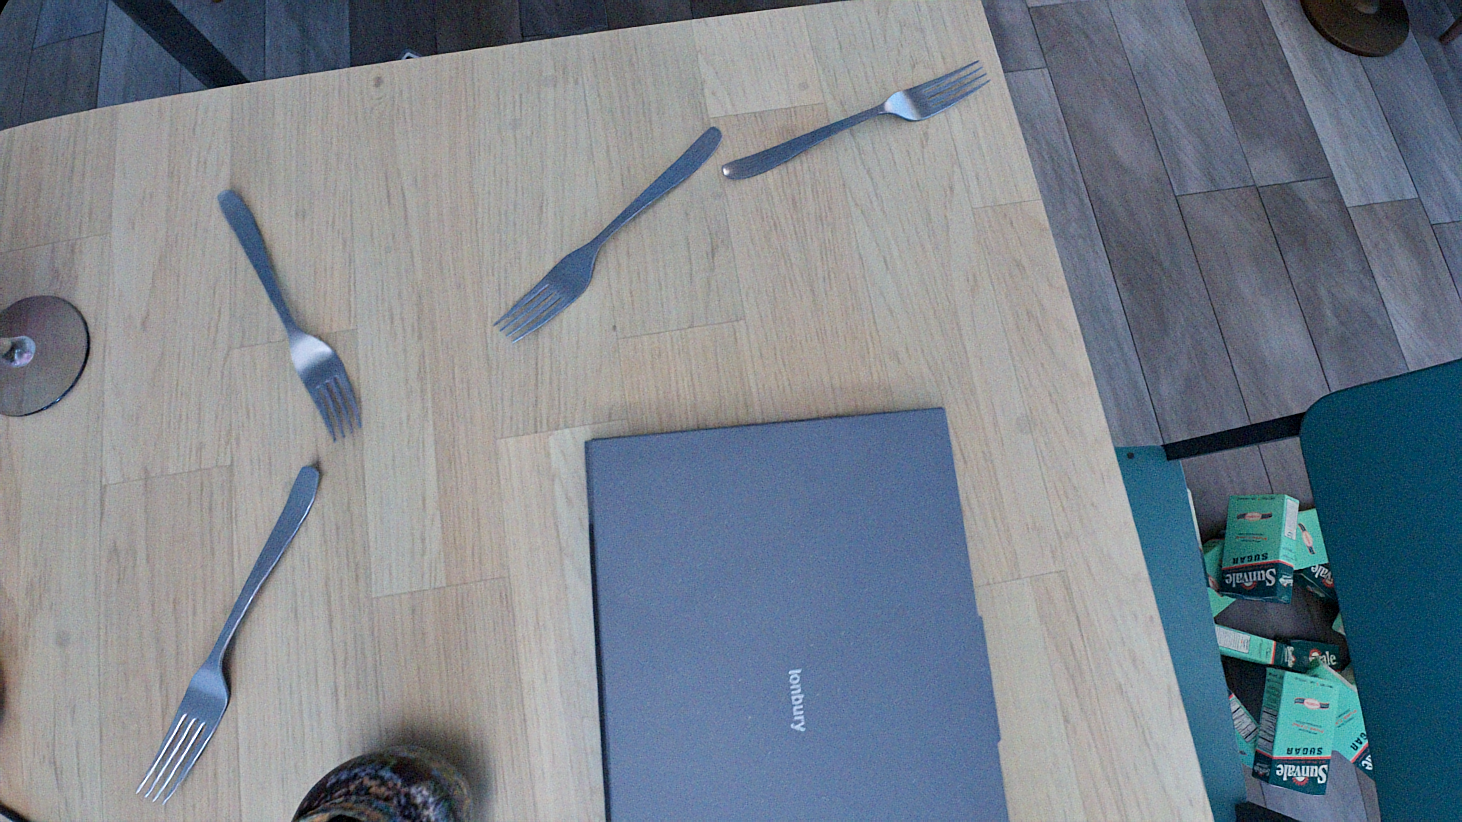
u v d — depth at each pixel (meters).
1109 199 1.269
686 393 0.414
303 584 0.386
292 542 0.391
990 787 0.347
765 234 0.437
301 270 0.427
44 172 0.440
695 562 0.370
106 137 0.446
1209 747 0.645
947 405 0.414
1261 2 1.375
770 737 0.351
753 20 0.472
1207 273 1.240
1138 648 0.385
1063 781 0.370
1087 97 1.316
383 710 0.372
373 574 0.388
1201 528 1.139
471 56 0.462
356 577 0.387
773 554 0.371
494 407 0.410
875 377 0.417
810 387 0.415
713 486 0.379
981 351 0.422
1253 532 1.039
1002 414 0.414
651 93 0.458
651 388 0.414
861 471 0.382
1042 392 0.417
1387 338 1.218
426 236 0.433
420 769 0.321
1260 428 0.594
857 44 0.469
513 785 0.365
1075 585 0.392
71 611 0.380
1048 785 0.369
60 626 0.378
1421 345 1.216
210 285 0.424
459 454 0.404
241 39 1.317
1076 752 0.373
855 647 0.361
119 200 0.436
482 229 0.435
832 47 0.468
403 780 0.313
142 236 0.431
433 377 0.413
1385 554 0.482
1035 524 0.400
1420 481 0.456
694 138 0.451
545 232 0.435
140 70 1.300
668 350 0.419
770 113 0.456
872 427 0.387
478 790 0.364
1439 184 1.291
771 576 0.369
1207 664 0.662
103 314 0.419
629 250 0.433
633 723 0.352
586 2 1.345
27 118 1.276
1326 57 1.349
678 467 0.381
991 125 0.457
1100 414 0.415
